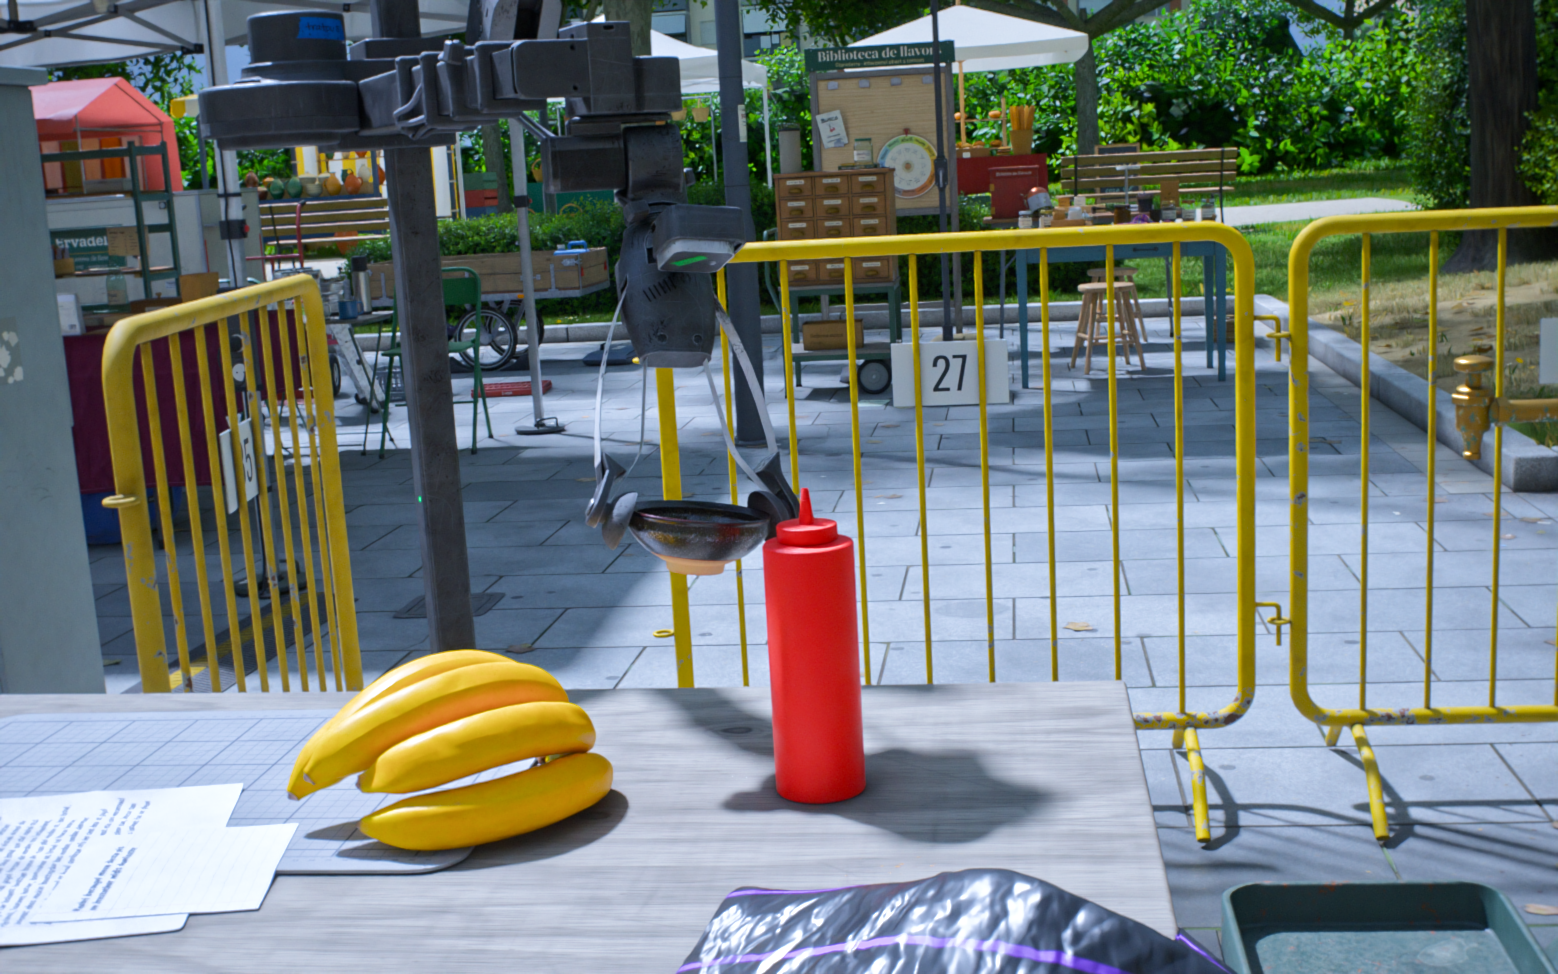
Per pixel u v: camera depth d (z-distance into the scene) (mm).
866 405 8274
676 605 3111
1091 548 5036
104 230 8035
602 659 4164
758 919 788
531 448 7541
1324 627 4078
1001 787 1053
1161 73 37533
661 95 1154
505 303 10749
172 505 6118
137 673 4262
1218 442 6707
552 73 1115
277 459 2595
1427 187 12220
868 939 727
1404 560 4673
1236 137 34436
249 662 4270
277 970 856
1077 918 700
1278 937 2449
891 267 8518
